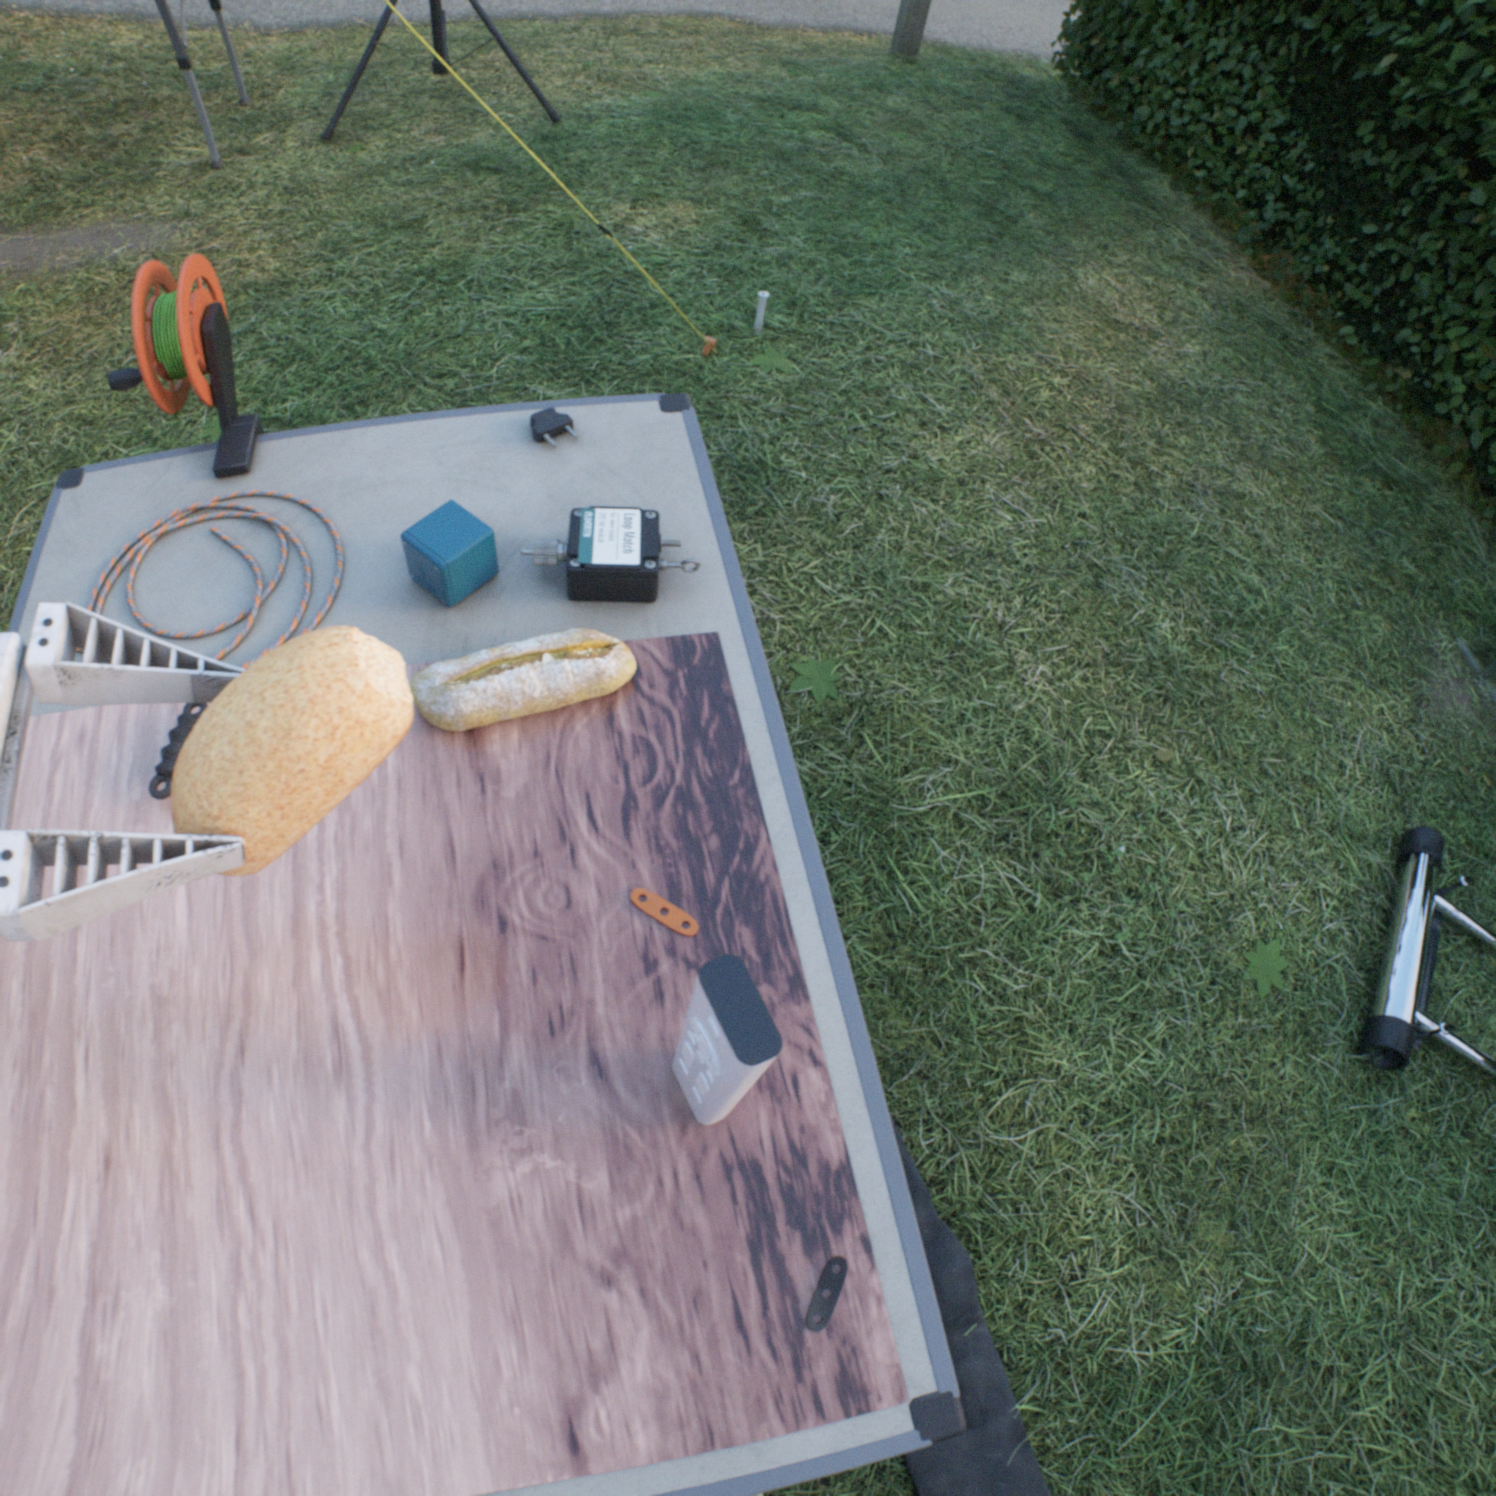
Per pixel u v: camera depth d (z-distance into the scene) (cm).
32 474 154.3
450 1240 39.8
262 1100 41.9
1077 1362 97.5
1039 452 185.8
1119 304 229.2
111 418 164.6
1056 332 214.7
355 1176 40.7
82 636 33.9
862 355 197.0
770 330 198.6
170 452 64.6
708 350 188.7
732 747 56.2
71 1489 31.8
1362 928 135.8
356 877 49.0
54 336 178.2
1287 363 231.1
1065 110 313.9
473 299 193.6
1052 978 126.4
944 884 132.4
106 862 30.3
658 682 58.0
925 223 238.5
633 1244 40.9
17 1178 37.4
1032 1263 104.2
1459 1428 96.7
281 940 46.5
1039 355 206.5
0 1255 35.6
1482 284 184.4
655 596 60.9
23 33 267.9
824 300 207.2
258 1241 38.1
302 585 59.0
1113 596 166.7
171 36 195.6
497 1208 41.0
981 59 345.3
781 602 156.2
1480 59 180.0
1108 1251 106.1
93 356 175.8
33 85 247.0
